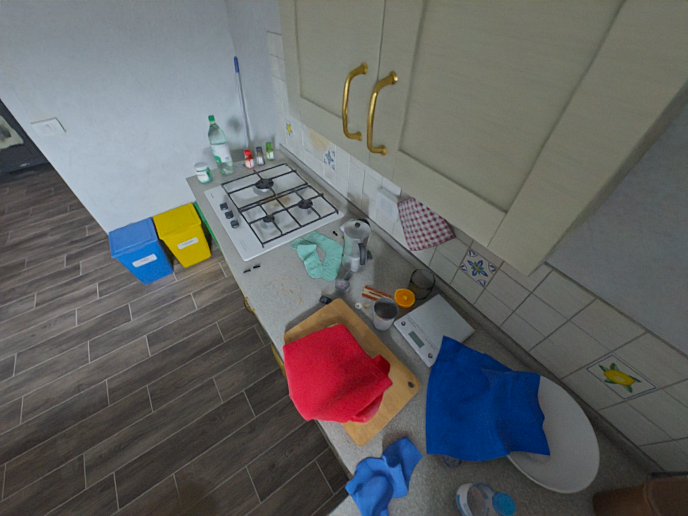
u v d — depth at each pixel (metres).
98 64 1.370
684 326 0.464
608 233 0.511
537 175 0.309
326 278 1.014
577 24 0.233
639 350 0.533
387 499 0.563
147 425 1.385
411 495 0.583
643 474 0.603
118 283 2.031
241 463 1.289
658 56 0.197
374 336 0.841
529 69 0.278
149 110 1.634
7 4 1.079
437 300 0.931
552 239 0.324
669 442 0.547
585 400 0.680
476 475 0.609
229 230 1.183
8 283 1.994
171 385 1.534
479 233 0.411
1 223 2.486
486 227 0.397
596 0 0.216
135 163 1.757
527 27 0.264
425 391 0.744
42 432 1.333
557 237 0.318
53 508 1.130
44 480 1.197
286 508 1.175
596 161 0.257
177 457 1.294
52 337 1.704
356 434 0.654
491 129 0.339
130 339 1.720
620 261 0.512
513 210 0.351
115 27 1.324
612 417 0.635
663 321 0.488
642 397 0.561
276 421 1.427
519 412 0.632
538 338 0.731
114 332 1.750
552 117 0.279
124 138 1.637
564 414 0.650
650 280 0.483
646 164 0.428
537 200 0.321
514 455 0.612
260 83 1.599
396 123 0.459
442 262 0.936
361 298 0.959
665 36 0.190
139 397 1.480
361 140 0.554
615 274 0.528
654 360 0.517
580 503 0.569
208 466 1.274
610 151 0.245
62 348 1.656
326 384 0.719
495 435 0.587
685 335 0.468
